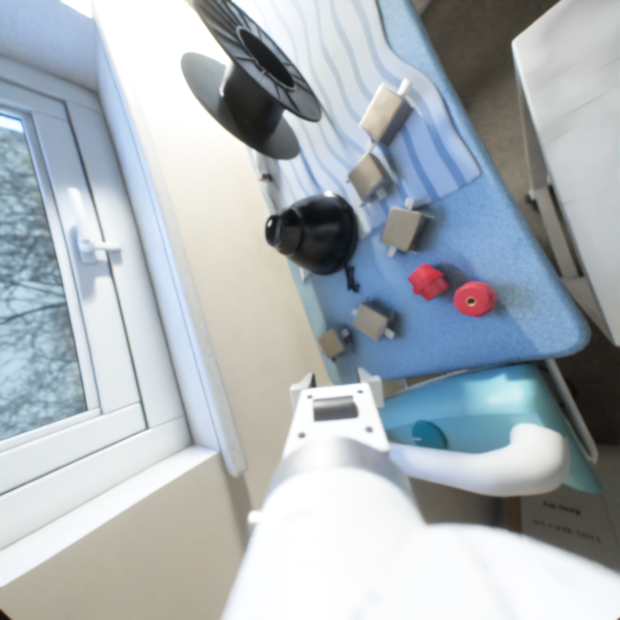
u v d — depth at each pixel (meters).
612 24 0.224
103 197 0.530
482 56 0.918
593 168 0.239
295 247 0.362
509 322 0.270
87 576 0.259
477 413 0.256
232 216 0.555
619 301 0.239
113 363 0.445
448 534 0.078
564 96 0.246
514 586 0.061
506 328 0.273
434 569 0.067
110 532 0.276
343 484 0.094
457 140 0.280
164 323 0.501
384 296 0.376
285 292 0.577
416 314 0.344
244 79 0.326
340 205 0.382
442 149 0.291
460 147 0.279
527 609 0.057
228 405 0.369
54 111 0.543
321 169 0.426
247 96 0.338
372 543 0.074
